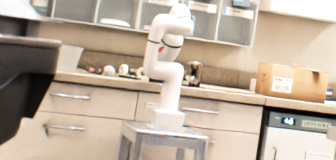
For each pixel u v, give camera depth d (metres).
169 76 3.674
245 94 4.051
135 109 3.909
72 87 3.798
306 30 4.687
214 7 4.319
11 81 2.423
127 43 4.363
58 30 4.252
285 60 4.646
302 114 4.219
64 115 3.787
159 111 3.638
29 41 2.401
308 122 4.162
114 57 4.321
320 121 4.183
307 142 4.160
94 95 3.829
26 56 2.398
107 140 3.848
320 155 4.181
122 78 3.908
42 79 2.507
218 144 4.017
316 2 4.440
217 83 4.498
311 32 4.697
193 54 4.476
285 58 4.646
